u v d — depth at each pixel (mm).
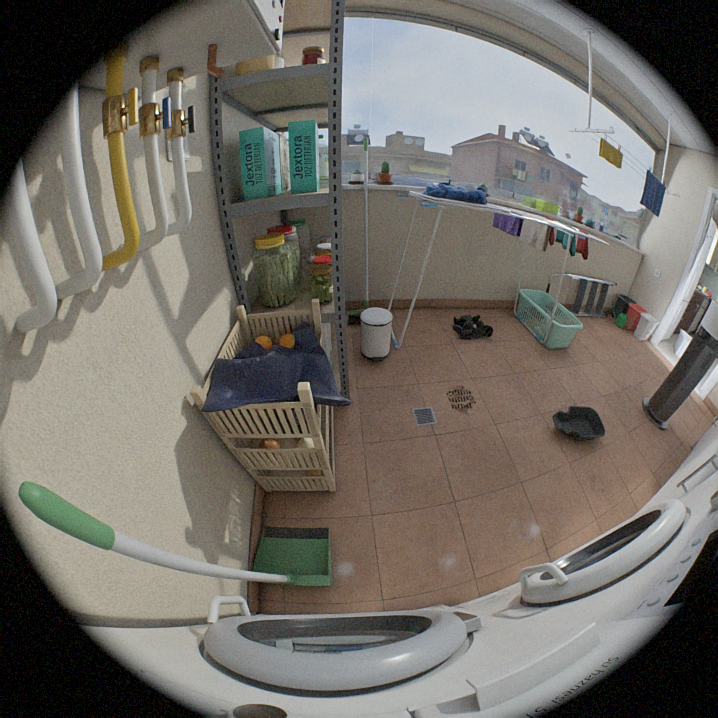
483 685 53
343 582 603
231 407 464
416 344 1629
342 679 99
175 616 192
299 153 589
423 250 1706
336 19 258
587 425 1060
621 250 1722
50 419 124
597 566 201
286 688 89
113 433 239
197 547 365
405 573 631
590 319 2083
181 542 321
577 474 852
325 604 533
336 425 1135
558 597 216
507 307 2088
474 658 125
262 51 173
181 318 471
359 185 1339
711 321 526
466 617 244
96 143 126
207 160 473
